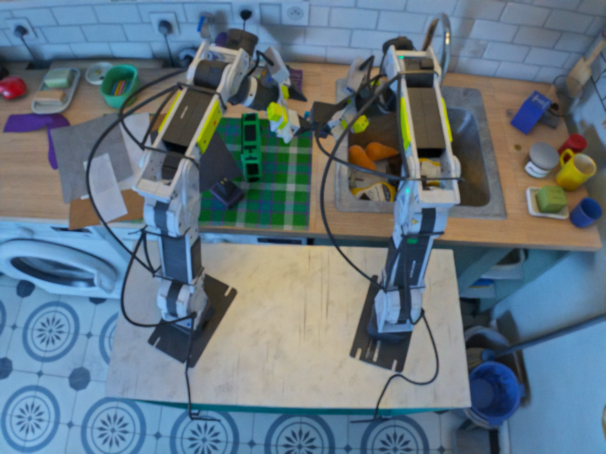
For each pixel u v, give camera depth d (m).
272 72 0.758
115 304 1.918
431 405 0.887
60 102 1.273
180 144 0.637
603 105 1.135
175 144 0.675
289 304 0.987
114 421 1.687
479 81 1.377
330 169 1.199
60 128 1.229
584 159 1.140
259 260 1.035
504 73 1.370
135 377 0.902
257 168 1.111
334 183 1.178
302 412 1.541
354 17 1.220
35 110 1.267
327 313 0.978
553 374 1.367
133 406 1.717
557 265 1.402
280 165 1.201
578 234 1.120
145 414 1.705
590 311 1.201
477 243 1.117
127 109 1.292
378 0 1.162
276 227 1.112
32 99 1.313
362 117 0.820
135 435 1.664
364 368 0.923
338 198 1.151
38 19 1.238
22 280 1.957
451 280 1.020
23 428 1.651
